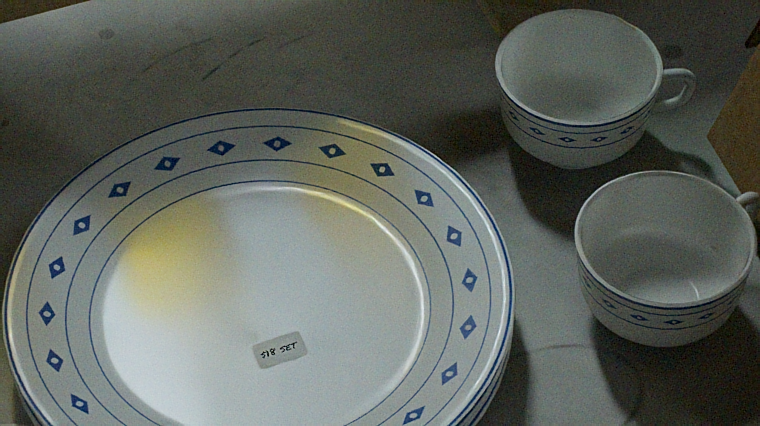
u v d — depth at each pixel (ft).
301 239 3.439
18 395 3.337
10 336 3.250
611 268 3.437
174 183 3.517
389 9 3.955
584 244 3.357
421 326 3.303
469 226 3.398
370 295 3.351
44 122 3.769
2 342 3.414
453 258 3.373
